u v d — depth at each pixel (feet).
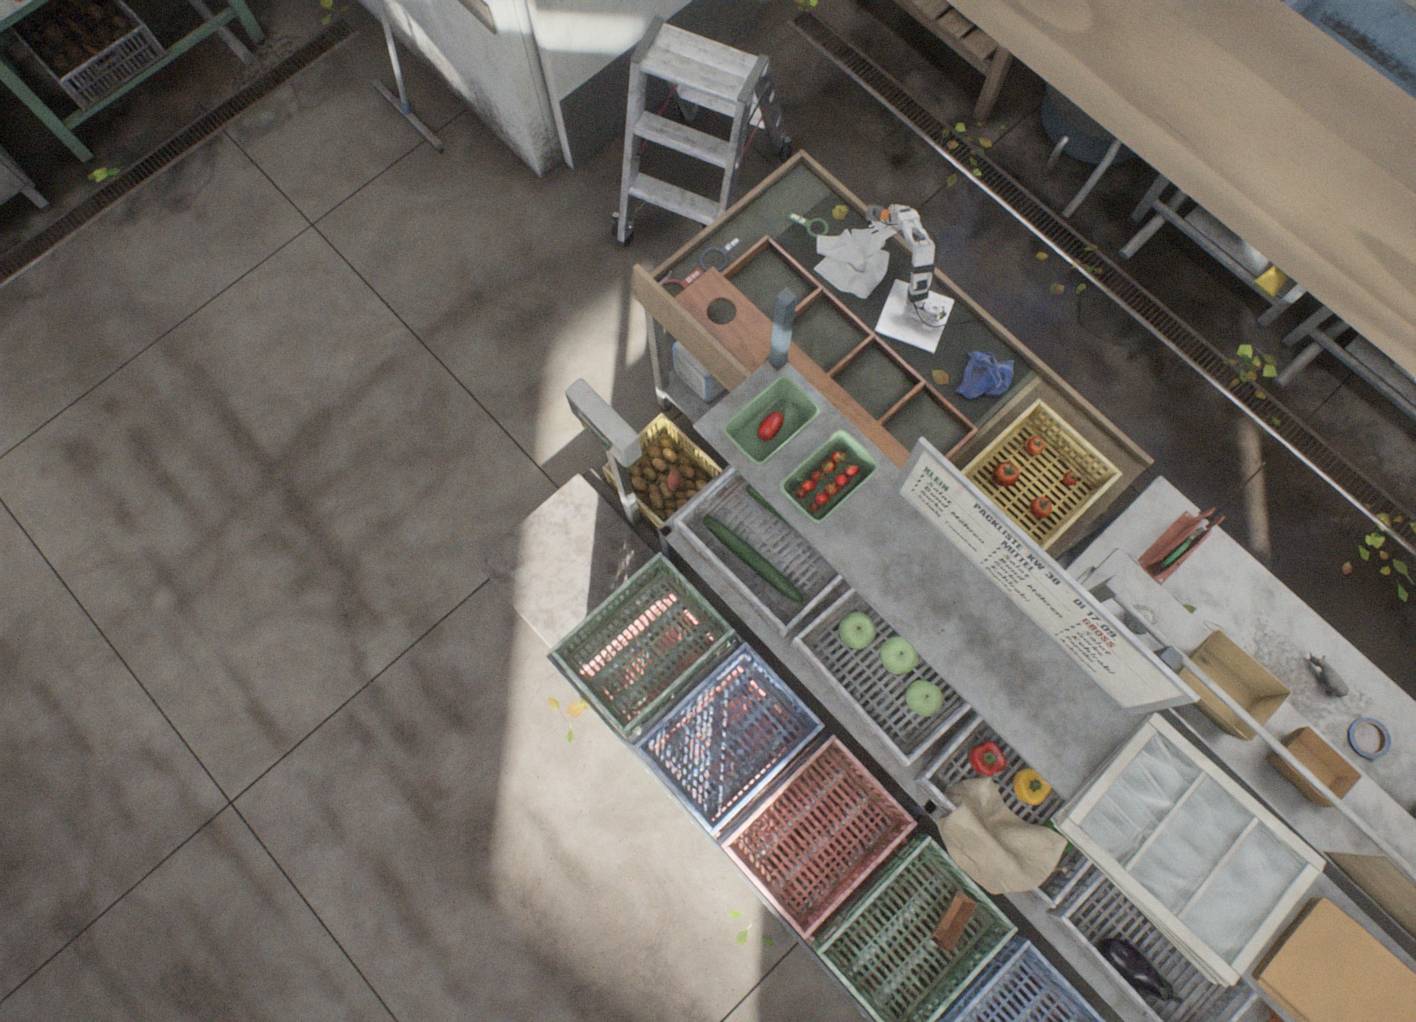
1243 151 2.662
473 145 13.379
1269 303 12.612
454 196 13.158
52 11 13.163
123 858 10.853
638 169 12.083
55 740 11.215
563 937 10.590
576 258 12.881
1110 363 12.398
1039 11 2.863
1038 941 10.539
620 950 10.549
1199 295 12.652
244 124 13.507
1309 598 11.547
